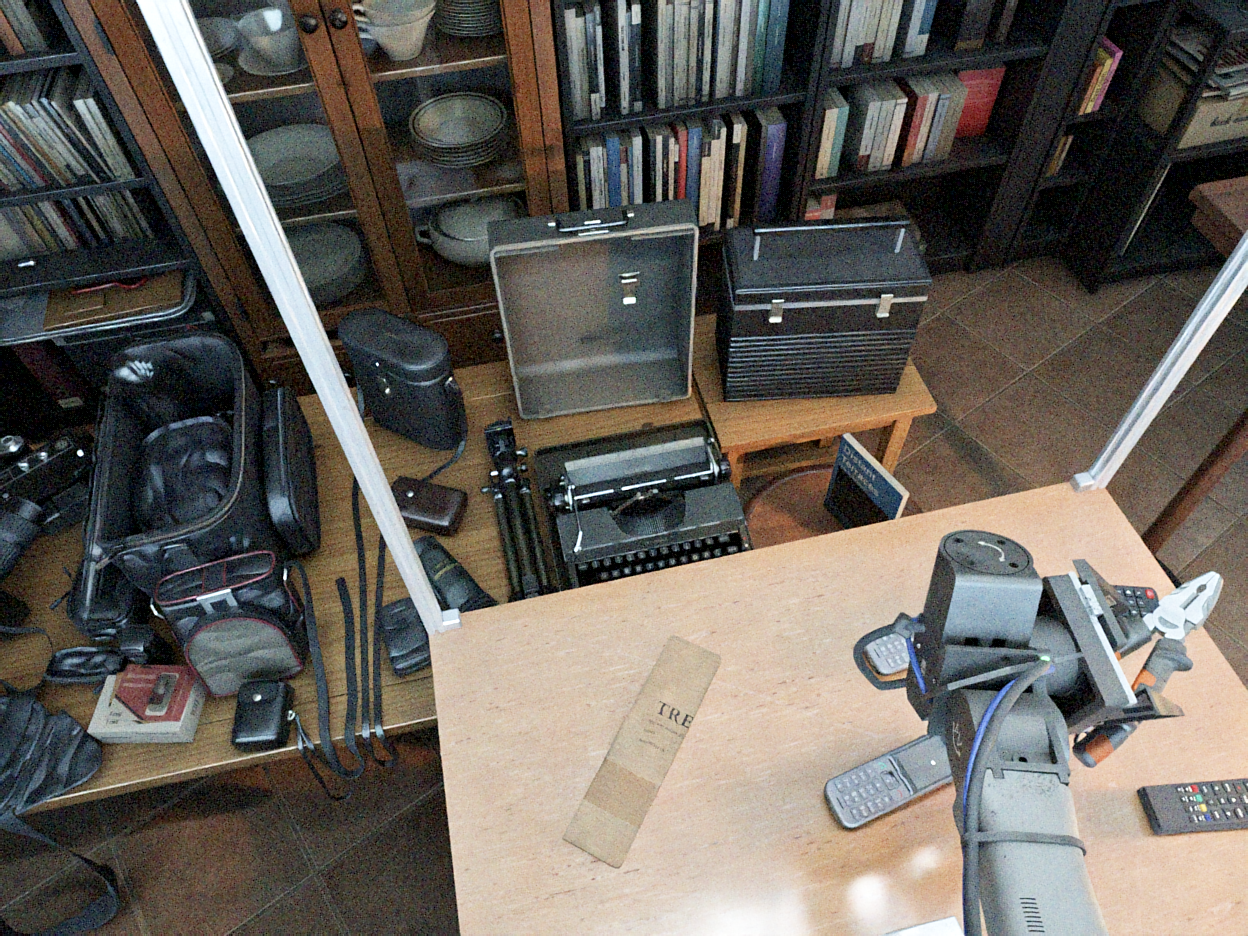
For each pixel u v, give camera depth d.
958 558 0.583
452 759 0.939
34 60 1.661
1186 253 2.549
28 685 1.425
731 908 0.842
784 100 2.062
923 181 2.679
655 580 1.062
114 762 1.342
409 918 1.637
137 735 1.332
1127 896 0.835
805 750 0.931
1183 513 1.653
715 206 2.287
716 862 0.867
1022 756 0.527
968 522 1.095
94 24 1.537
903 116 2.257
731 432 1.689
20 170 1.839
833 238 1.573
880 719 0.948
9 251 2.073
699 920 0.837
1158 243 2.580
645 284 1.661
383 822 1.744
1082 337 2.472
